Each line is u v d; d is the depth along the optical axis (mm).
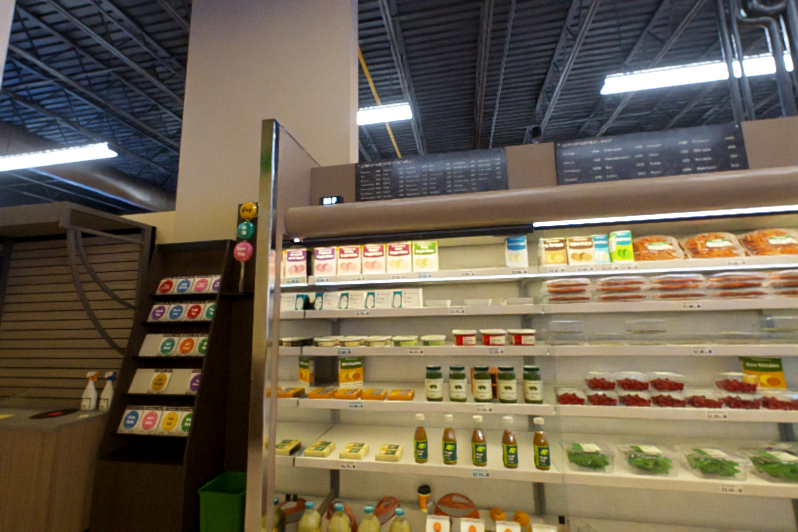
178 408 2283
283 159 1672
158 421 2258
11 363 2807
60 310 2808
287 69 2811
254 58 2890
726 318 1847
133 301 2674
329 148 2632
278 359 1533
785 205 1353
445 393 1797
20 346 2815
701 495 1755
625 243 1618
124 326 2656
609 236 1683
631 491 1813
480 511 1915
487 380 1572
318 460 1603
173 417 2259
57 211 2167
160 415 2276
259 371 1435
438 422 2043
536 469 1472
